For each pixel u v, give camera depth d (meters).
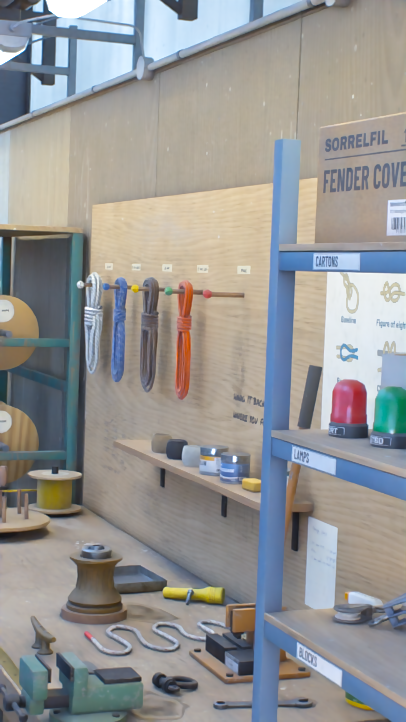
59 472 4.718
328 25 3.116
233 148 3.645
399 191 2.024
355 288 2.927
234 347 3.566
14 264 6.044
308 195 3.155
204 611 3.414
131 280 4.394
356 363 2.918
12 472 4.991
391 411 2.097
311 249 2.158
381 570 2.804
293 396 3.218
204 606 3.466
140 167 4.388
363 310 2.892
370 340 2.860
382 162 2.069
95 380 4.762
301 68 3.250
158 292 4.016
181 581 3.737
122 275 4.485
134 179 4.445
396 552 2.746
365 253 1.991
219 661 2.936
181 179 4.024
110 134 4.703
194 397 3.840
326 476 3.048
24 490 4.716
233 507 3.558
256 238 3.438
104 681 2.539
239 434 3.527
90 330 4.639
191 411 3.861
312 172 3.185
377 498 2.824
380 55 2.881
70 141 5.190
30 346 4.883
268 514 2.307
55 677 2.817
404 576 2.715
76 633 3.163
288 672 2.874
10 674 2.823
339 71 3.061
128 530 4.389
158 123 4.226
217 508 3.664
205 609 3.435
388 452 2.049
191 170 3.945
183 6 4.086
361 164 2.126
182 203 3.953
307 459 2.165
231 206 3.598
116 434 4.524
